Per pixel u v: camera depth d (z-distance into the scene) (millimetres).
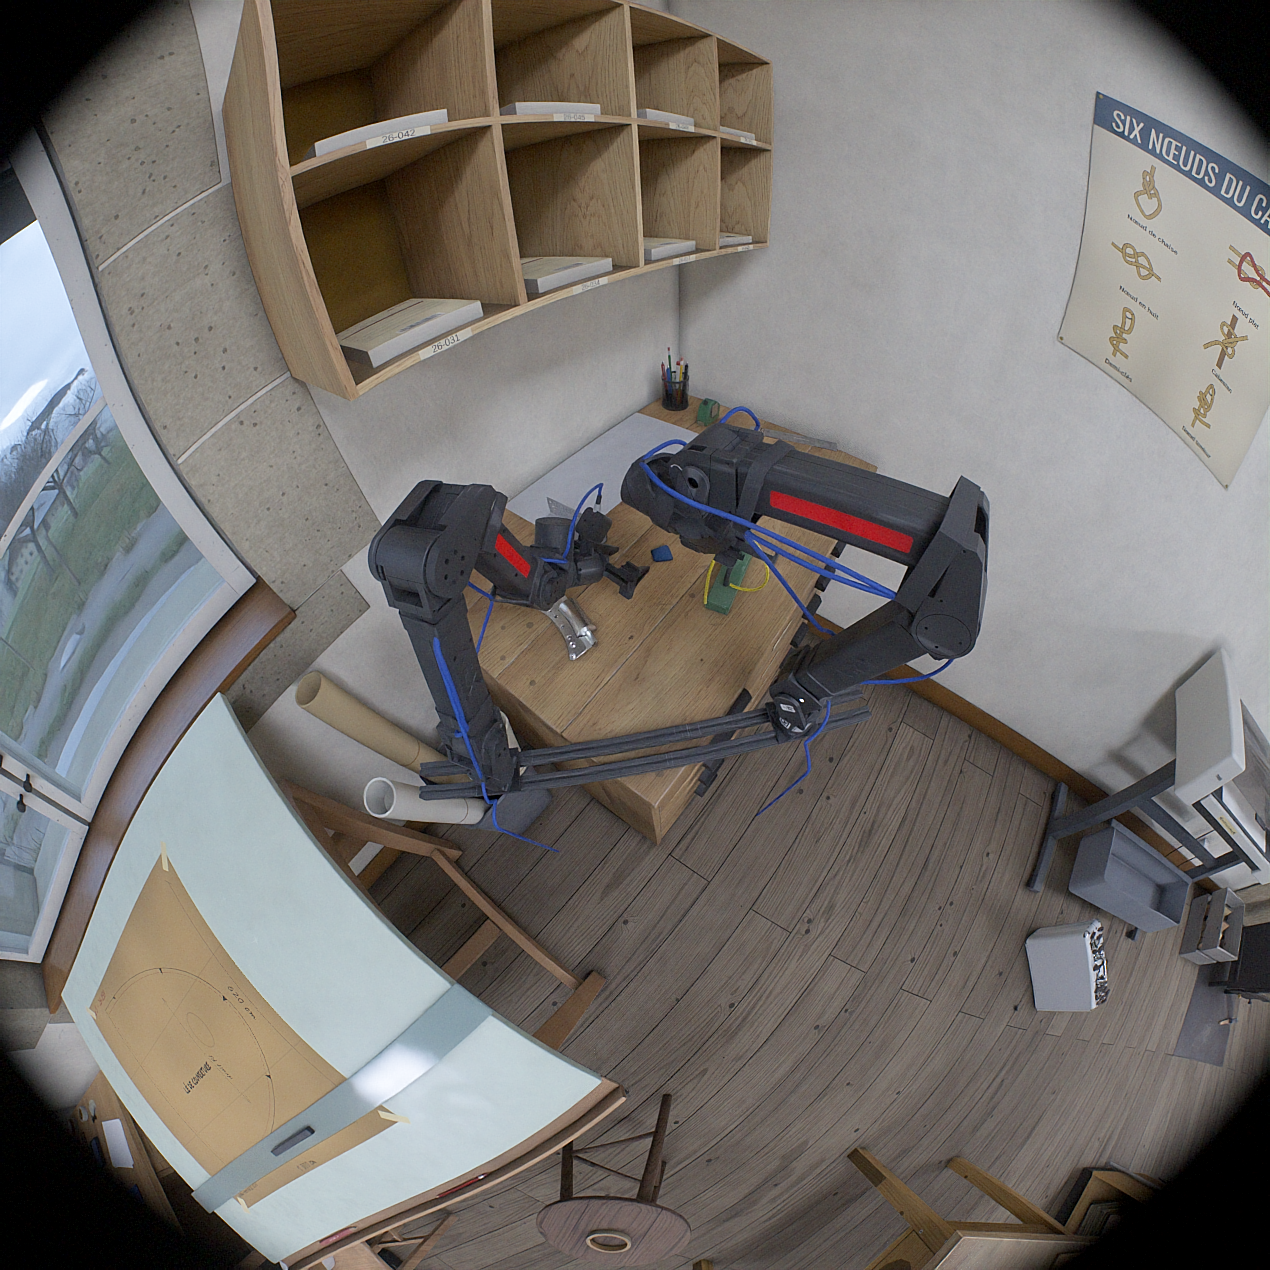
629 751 643
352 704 744
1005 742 1349
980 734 1413
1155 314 262
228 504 465
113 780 380
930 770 1360
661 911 1167
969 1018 751
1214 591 417
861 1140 505
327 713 685
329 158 161
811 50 303
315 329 286
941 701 1481
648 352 1121
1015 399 696
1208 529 386
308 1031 273
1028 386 651
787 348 1011
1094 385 515
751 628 763
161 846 319
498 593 580
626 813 1071
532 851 1291
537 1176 484
